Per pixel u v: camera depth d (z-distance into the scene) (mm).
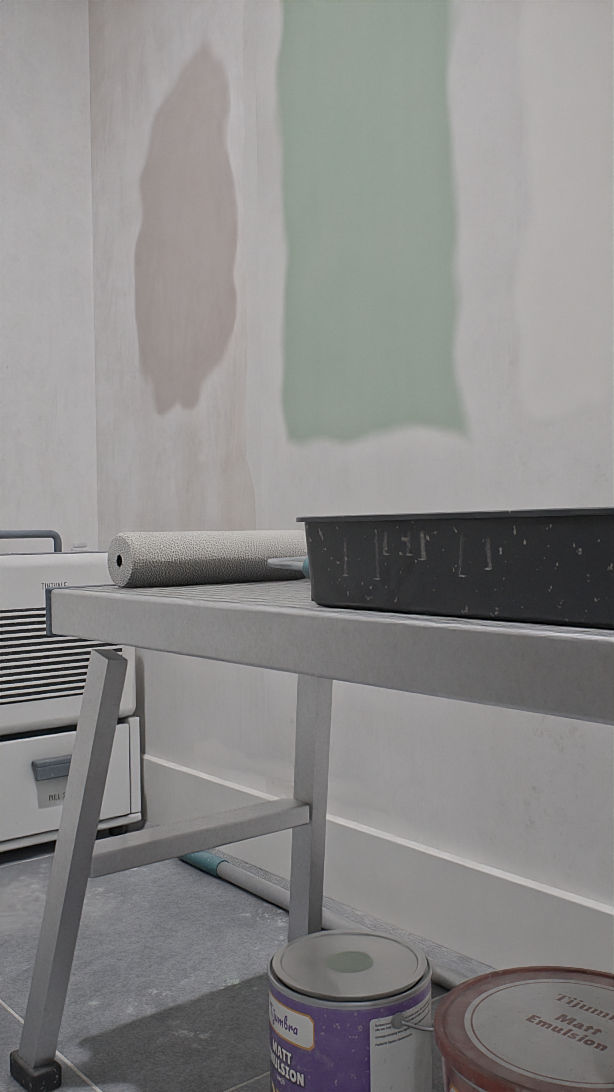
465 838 1309
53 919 983
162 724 1905
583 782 1164
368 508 1441
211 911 1456
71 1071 1028
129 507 1986
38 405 2008
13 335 1975
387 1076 845
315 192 1516
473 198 1275
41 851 1743
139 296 1937
